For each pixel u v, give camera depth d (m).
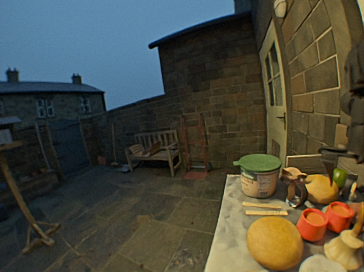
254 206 0.363
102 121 3.649
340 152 0.184
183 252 0.942
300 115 0.779
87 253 0.906
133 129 3.191
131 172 2.898
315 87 0.550
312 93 0.589
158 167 3.057
